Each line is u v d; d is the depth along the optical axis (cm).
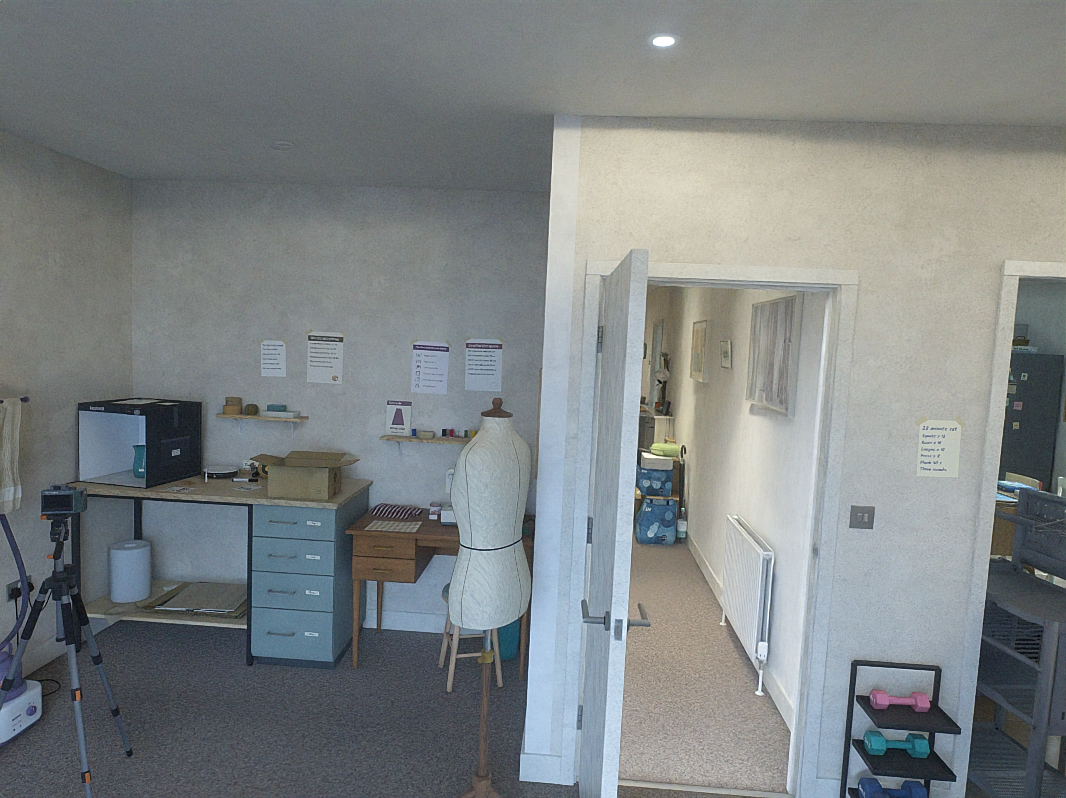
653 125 256.1
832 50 193.3
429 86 235.1
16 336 328.6
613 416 204.4
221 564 422.4
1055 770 276.9
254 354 410.2
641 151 257.2
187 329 411.8
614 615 184.0
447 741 303.8
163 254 409.0
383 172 362.6
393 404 406.0
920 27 177.6
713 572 515.6
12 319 325.8
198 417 396.3
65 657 364.1
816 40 187.6
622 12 176.7
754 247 257.2
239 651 379.7
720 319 537.1
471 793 247.0
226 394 413.4
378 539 357.8
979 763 280.9
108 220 388.3
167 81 241.7
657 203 258.3
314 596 355.9
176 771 275.1
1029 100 223.5
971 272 252.8
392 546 357.3
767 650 355.6
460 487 228.0
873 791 252.5
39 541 349.4
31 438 340.9
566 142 258.7
